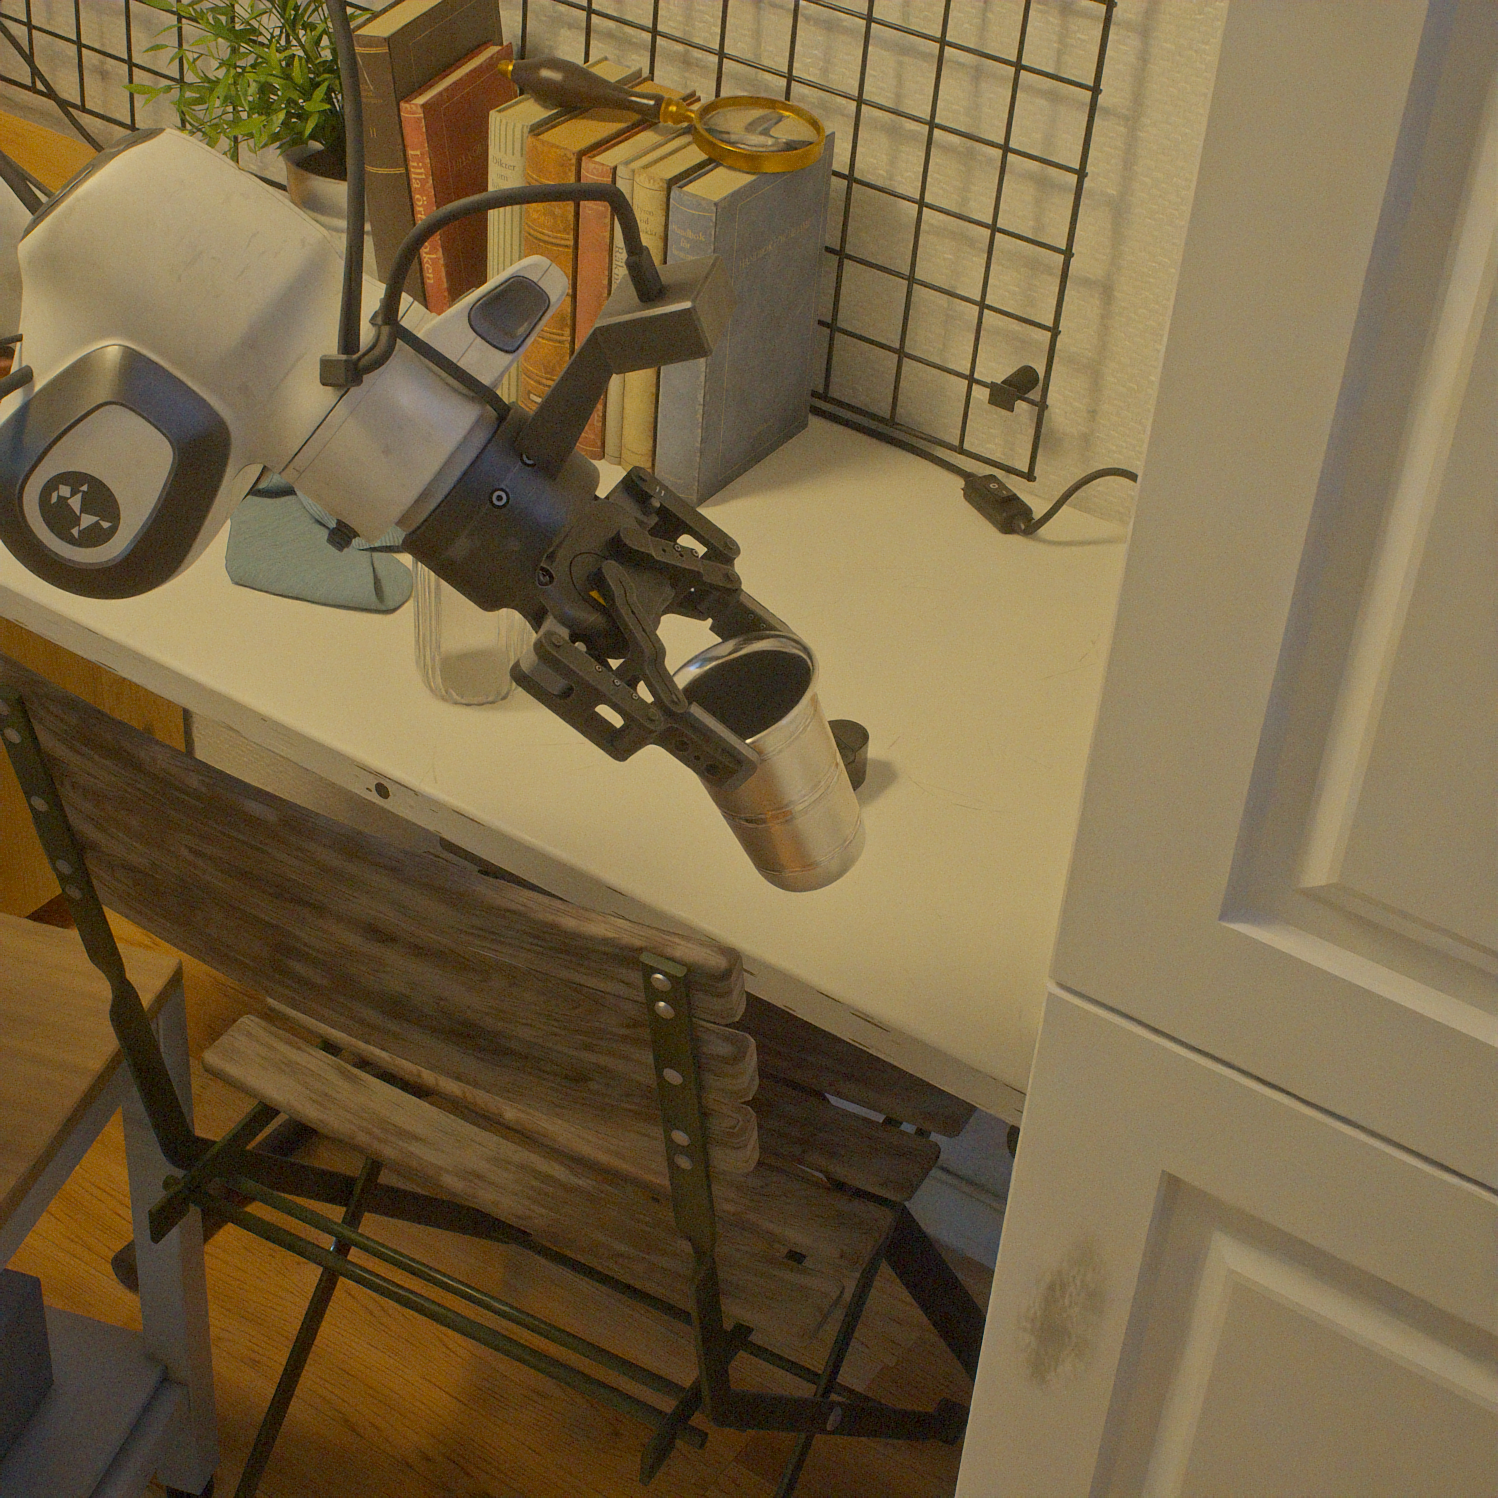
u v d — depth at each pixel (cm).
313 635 150.8
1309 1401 103.7
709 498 165.2
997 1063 126.8
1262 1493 107.7
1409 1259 97.2
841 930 133.7
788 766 110.8
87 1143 150.6
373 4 182.1
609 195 98.2
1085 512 168.8
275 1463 187.6
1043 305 163.3
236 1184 159.1
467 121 166.3
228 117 195.2
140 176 101.4
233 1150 155.0
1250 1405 105.7
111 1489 168.7
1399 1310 99.7
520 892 114.2
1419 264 79.3
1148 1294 106.6
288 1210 157.8
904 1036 128.8
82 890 134.3
